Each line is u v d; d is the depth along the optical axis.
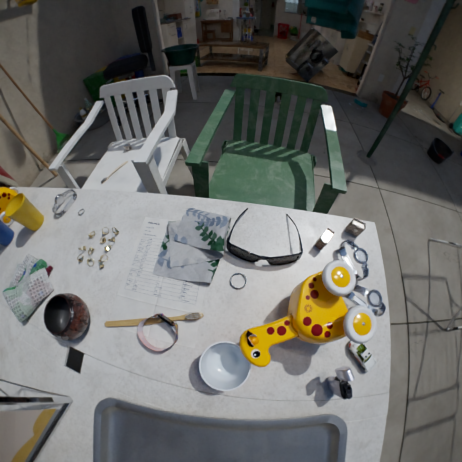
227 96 0.735
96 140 1.746
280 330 0.241
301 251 0.340
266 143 0.930
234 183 0.799
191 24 3.143
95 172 0.852
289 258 0.342
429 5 0.878
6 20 0.534
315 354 0.281
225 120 1.830
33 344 0.258
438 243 1.170
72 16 1.084
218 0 3.118
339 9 0.814
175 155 0.920
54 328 0.255
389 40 1.505
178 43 3.089
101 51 1.777
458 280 1.006
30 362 0.238
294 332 0.240
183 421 0.212
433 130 2.256
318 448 0.196
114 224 0.400
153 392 0.248
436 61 2.556
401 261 1.103
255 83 0.709
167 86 0.750
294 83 0.674
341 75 3.038
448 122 2.714
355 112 2.118
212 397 0.250
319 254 0.370
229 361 0.273
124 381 0.252
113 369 0.260
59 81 1.397
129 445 0.193
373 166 1.562
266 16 6.362
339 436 0.193
